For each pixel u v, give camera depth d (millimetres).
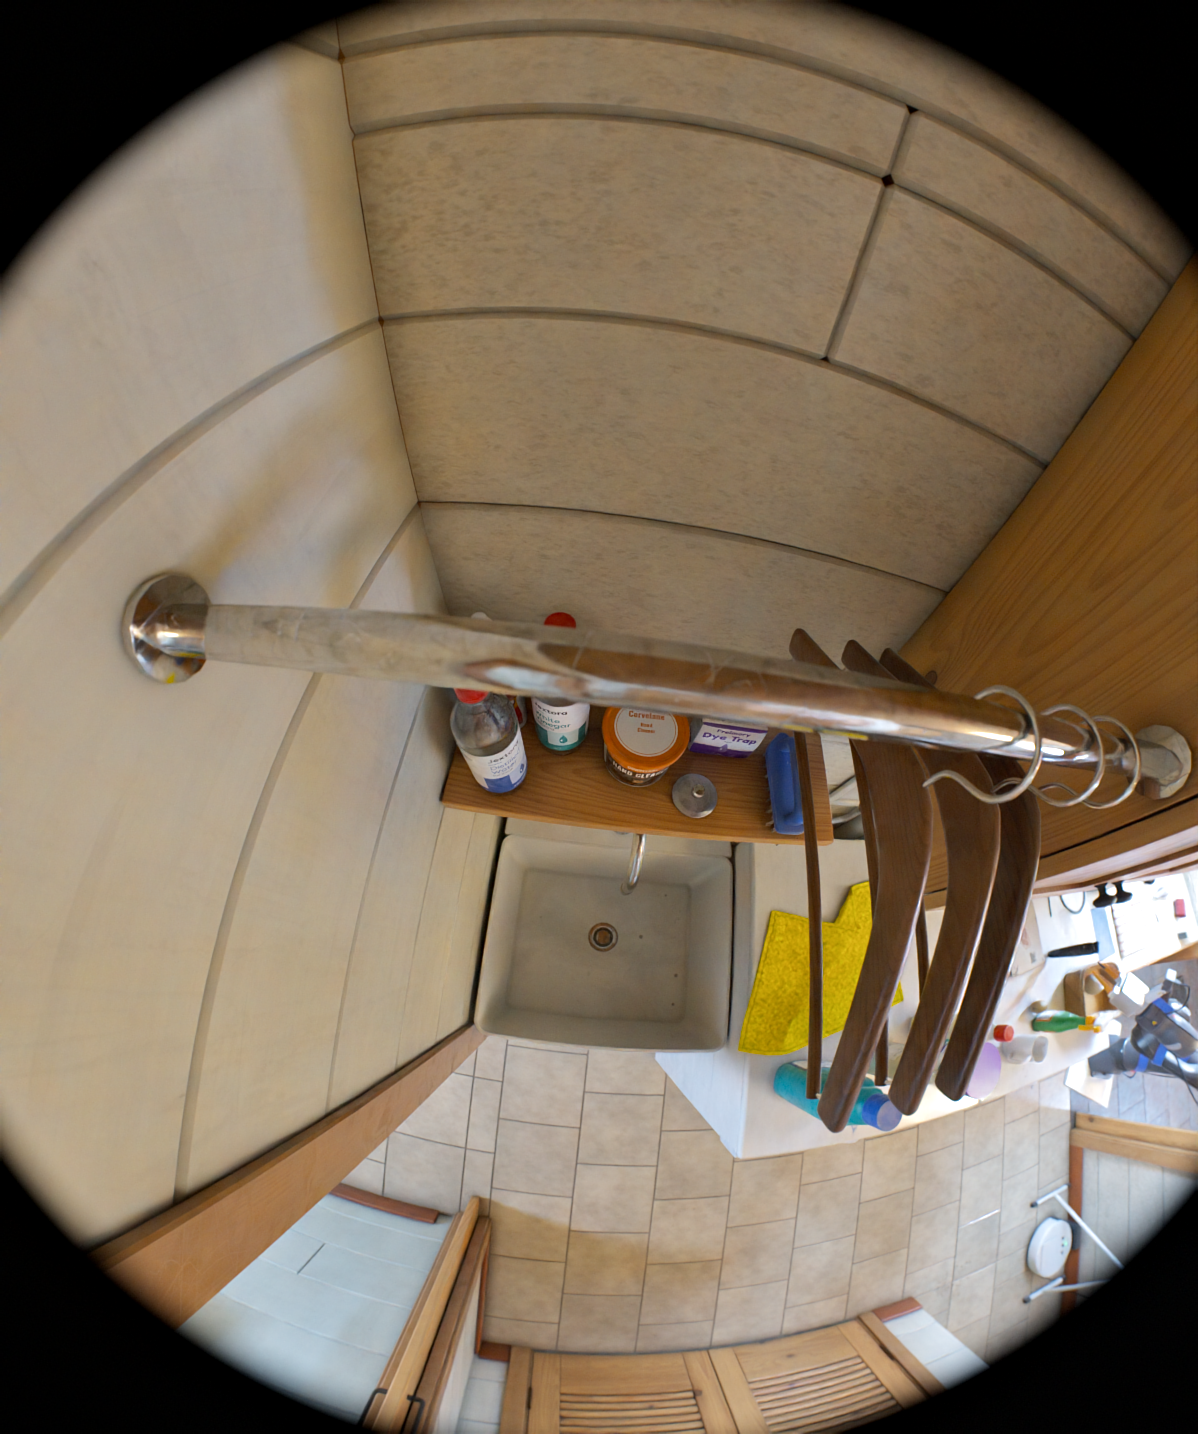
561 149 132
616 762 566
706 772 637
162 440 110
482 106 106
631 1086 1369
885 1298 763
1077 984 701
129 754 124
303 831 270
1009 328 169
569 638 135
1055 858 235
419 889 522
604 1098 1336
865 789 360
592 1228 1024
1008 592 310
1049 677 263
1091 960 781
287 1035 225
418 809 508
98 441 81
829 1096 204
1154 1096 1050
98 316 60
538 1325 751
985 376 206
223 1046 161
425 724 508
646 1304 832
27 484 61
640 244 185
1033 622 281
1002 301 156
